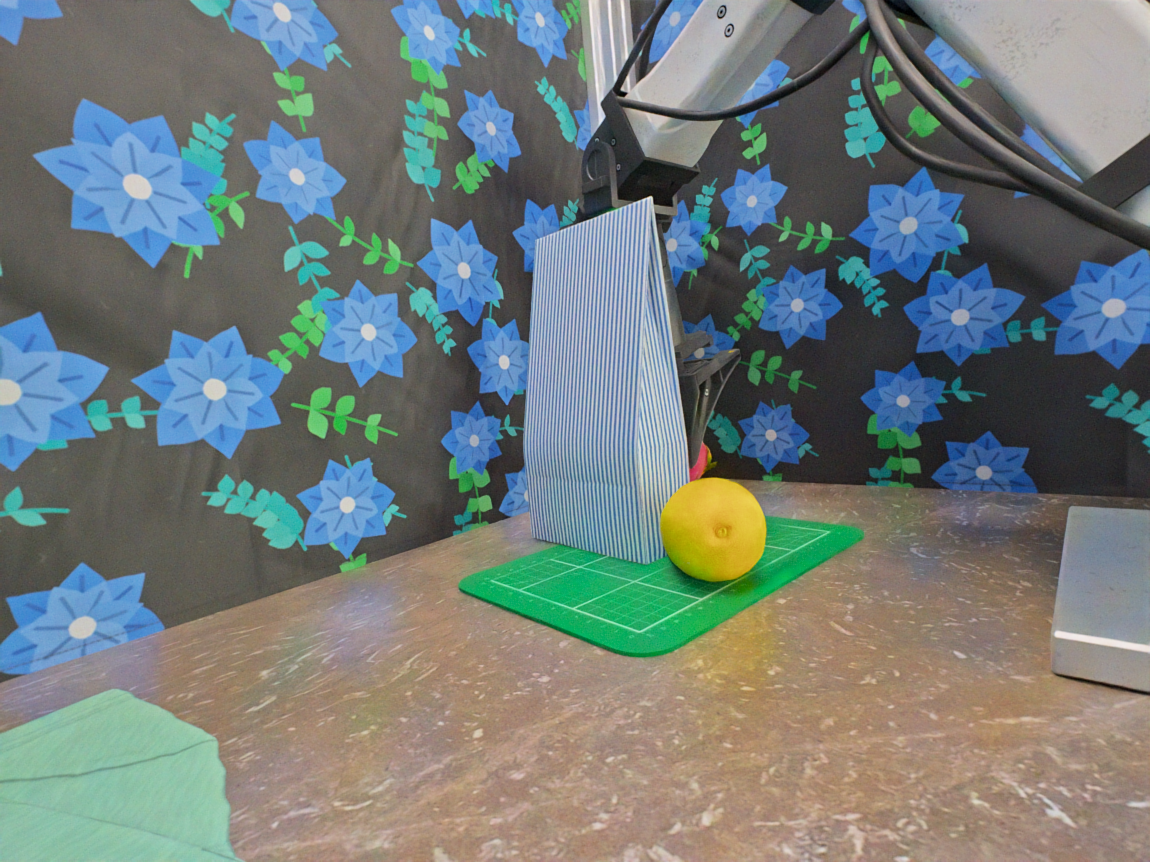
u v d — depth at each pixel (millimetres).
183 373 370
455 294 527
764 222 598
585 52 661
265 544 405
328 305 440
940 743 195
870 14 300
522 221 589
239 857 174
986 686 224
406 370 489
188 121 374
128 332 349
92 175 338
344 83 451
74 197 332
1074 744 188
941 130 494
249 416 398
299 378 424
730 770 192
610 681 254
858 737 202
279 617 365
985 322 491
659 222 548
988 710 210
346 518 449
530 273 597
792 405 604
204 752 225
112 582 343
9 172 312
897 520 446
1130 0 259
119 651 334
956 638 262
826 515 478
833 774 185
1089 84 271
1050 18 278
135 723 250
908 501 496
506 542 487
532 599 350
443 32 520
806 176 567
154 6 361
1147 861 145
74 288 331
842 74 536
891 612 294
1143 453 440
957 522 427
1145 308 429
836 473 584
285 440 416
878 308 541
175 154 368
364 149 463
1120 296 437
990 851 152
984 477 505
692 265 655
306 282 428
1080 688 217
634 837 168
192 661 312
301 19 427
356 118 458
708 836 166
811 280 576
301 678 282
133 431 351
